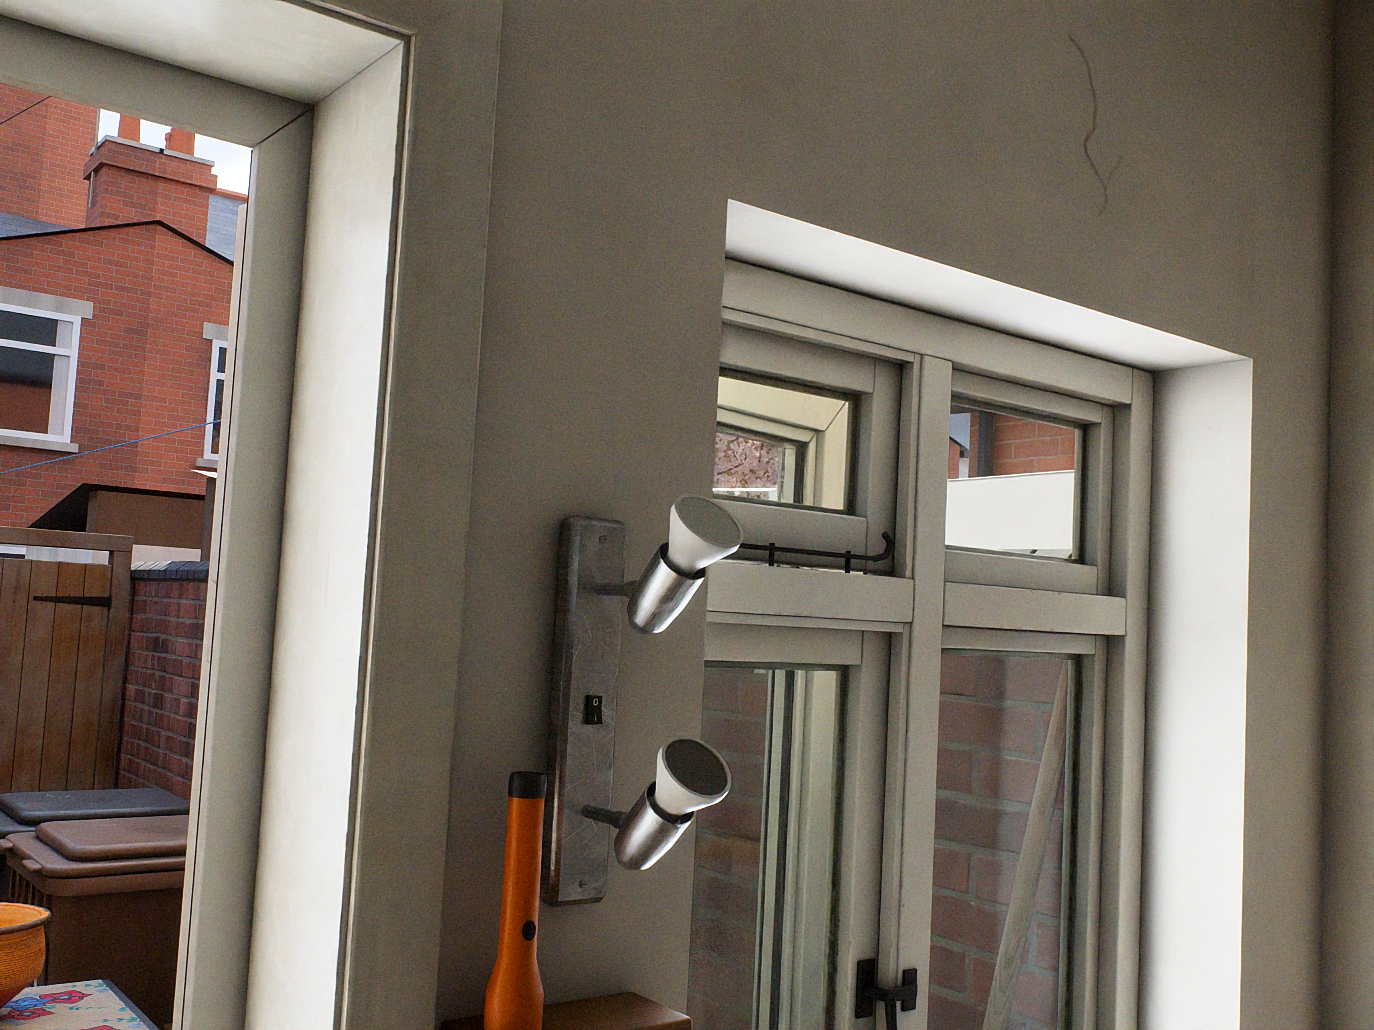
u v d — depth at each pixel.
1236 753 1.483
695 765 0.826
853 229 1.123
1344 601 1.581
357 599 0.850
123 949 3.545
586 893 0.914
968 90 1.220
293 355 0.980
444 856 0.855
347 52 0.893
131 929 3.557
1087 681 1.565
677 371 1.004
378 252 0.873
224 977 0.936
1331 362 1.620
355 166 0.918
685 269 1.011
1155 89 1.406
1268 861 1.499
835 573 1.272
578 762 0.914
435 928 0.850
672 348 1.002
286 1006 0.883
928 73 1.187
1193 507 1.553
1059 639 1.518
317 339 0.946
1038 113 1.283
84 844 3.554
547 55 0.941
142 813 4.195
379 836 0.834
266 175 0.972
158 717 5.325
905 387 1.360
